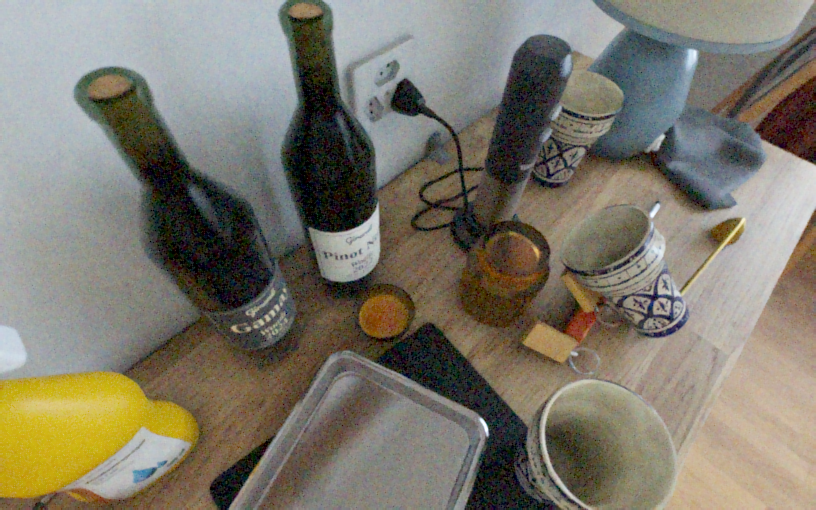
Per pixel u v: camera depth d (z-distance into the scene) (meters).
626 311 0.422
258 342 0.369
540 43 0.326
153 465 0.334
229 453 0.379
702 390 0.433
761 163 0.611
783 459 1.177
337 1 0.335
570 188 0.581
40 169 0.252
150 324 0.403
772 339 1.381
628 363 0.445
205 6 0.265
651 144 0.589
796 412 1.251
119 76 0.194
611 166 0.610
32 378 0.243
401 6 0.390
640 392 0.429
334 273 0.412
